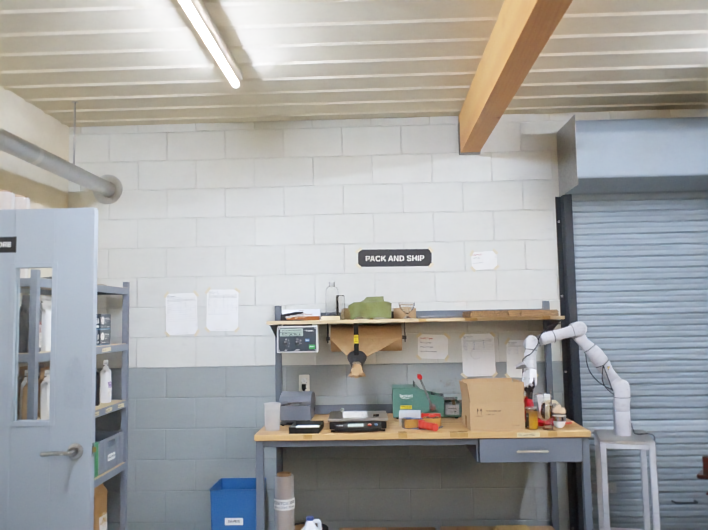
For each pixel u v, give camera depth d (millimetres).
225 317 4500
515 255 4468
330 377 4443
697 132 4074
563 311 4418
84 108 4259
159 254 4557
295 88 3960
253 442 4424
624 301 4362
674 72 3812
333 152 4574
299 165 4575
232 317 4499
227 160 4597
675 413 4293
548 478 4335
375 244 4509
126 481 4349
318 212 4542
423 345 4436
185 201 4582
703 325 4337
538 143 4528
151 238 4569
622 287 4370
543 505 4322
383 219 4521
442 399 4104
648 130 4095
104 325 4167
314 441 3663
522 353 4408
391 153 4559
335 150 4575
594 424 4301
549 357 4348
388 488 4367
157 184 4600
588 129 4131
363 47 3376
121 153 4628
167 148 4619
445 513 4340
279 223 4545
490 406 3682
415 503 4352
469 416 3691
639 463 4272
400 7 2945
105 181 4462
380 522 4350
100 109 4277
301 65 3577
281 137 4597
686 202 4404
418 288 4472
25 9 2898
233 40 3261
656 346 4330
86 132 4651
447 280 4470
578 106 4397
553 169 4509
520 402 3689
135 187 4604
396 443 3646
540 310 4005
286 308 4493
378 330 4244
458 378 4411
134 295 4539
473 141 4209
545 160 4516
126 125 4645
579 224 4422
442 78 3839
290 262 4519
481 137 4117
